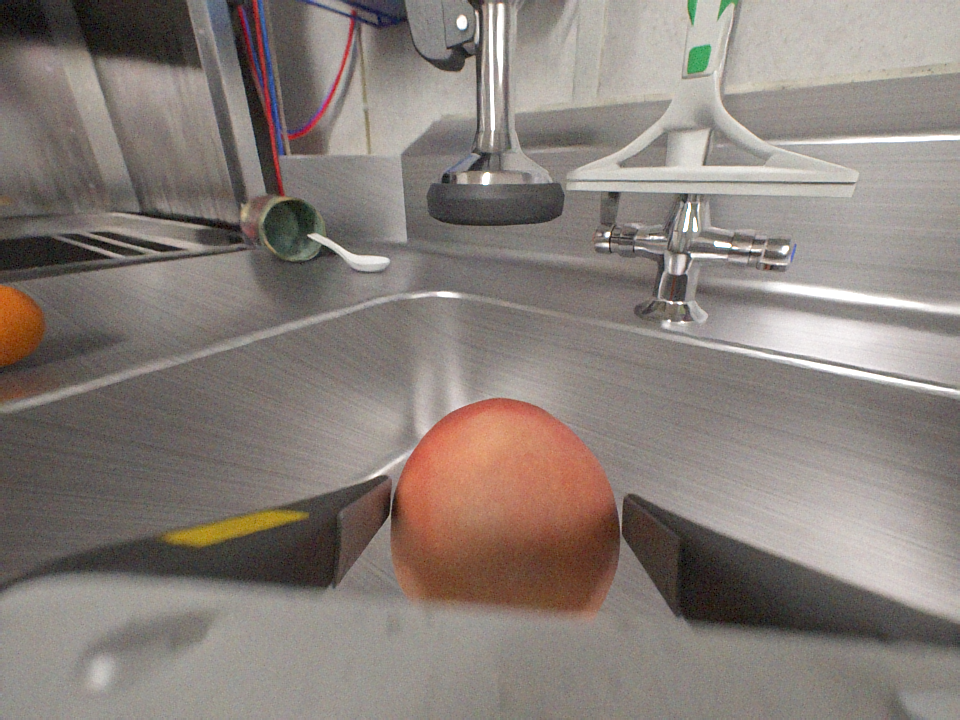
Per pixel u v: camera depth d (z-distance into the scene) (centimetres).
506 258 58.1
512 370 43.8
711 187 28.9
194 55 65.3
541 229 54.0
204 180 77.1
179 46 66.9
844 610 5.9
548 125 52.2
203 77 65.9
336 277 50.2
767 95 40.5
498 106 22.3
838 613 5.8
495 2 20.5
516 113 56.8
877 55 36.5
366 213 68.7
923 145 32.4
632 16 46.0
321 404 39.3
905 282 35.6
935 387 24.8
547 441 12.1
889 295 36.4
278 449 36.7
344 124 77.5
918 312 35.4
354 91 73.4
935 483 26.3
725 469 33.9
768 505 32.9
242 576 6.1
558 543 10.4
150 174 90.7
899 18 35.1
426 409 50.3
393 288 45.4
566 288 45.5
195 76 67.1
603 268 50.5
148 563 5.9
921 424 25.7
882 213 35.0
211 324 34.3
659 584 9.8
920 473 26.6
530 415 13.1
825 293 38.9
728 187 28.2
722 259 32.0
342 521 9.2
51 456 24.4
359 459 45.1
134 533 29.0
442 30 21.3
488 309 42.9
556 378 40.8
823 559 31.8
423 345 46.9
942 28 34.0
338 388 40.5
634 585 35.9
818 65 38.9
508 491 10.7
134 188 99.0
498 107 22.4
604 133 47.1
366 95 72.1
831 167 24.0
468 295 43.9
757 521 33.8
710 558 8.0
